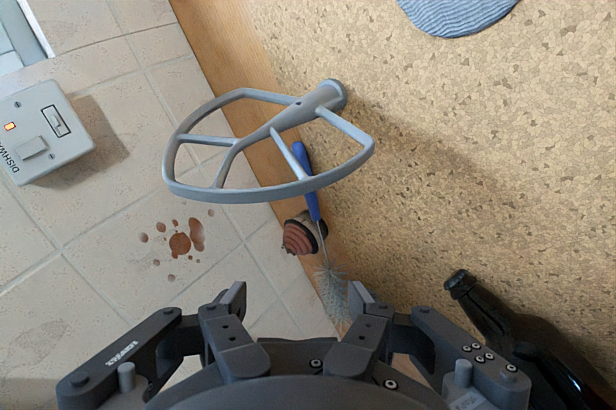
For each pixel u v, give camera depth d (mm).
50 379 246
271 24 224
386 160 225
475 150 167
